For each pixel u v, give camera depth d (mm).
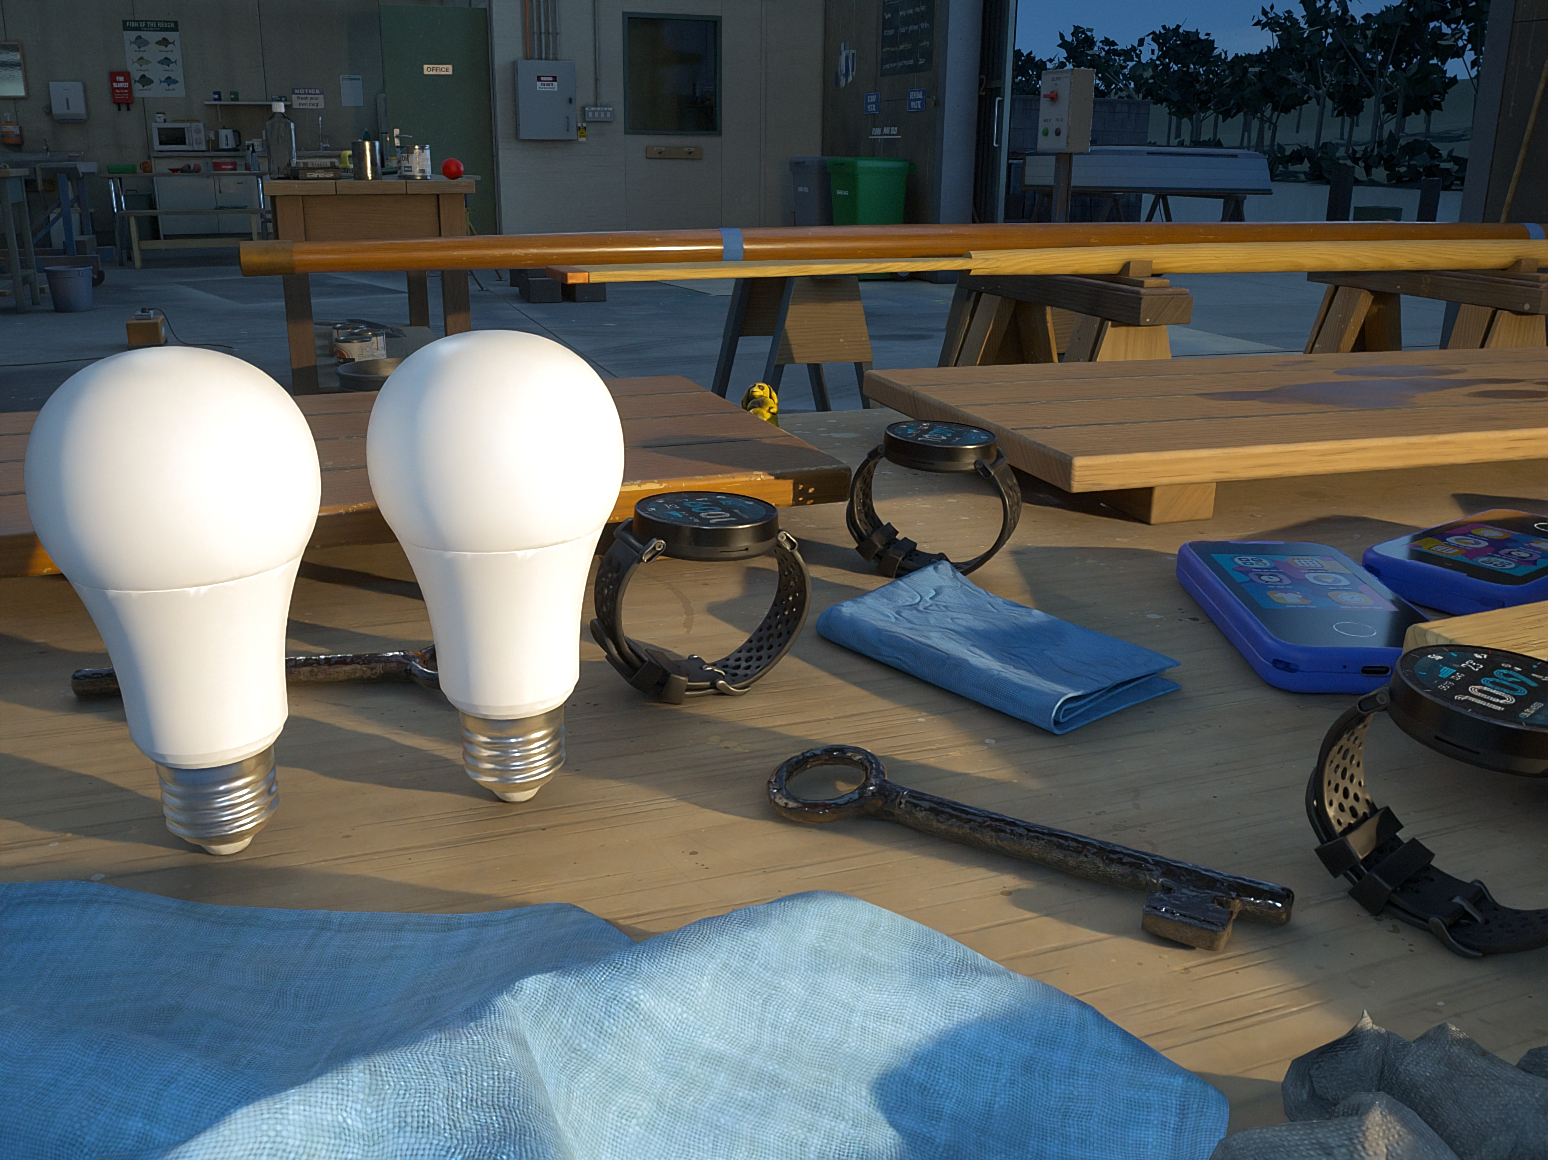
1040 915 284
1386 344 2533
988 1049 215
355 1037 229
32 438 258
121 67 12080
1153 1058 213
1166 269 1936
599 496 295
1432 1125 193
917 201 9601
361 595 483
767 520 377
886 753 361
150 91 12224
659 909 285
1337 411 656
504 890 291
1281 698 400
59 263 8093
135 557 254
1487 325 2192
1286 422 627
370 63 12821
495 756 317
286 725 373
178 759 282
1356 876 287
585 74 10345
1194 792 340
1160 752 363
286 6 12409
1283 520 598
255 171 10970
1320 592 450
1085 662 400
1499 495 650
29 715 377
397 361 3501
